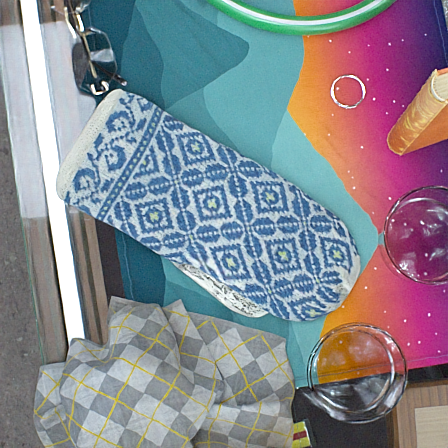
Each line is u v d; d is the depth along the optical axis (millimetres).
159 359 896
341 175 968
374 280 958
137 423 887
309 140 971
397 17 983
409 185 966
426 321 954
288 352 952
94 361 917
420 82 976
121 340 911
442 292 957
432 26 982
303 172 968
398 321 954
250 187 942
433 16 983
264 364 947
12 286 1879
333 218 945
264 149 970
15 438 1851
